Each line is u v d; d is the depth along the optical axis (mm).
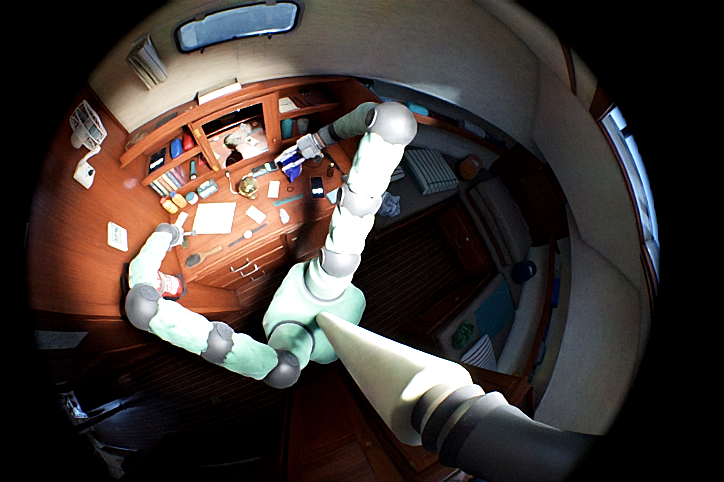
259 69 483
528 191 1391
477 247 1614
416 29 318
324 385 1318
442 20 225
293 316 637
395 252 1898
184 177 791
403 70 591
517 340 1232
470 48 330
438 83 639
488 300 1316
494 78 459
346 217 436
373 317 1726
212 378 1327
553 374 541
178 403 1153
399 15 257
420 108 1013
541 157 977
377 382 99
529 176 1292
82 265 169
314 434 744
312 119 1035
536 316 1170
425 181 1317
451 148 1549
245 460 1139
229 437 1191
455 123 1170
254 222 904
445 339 1183
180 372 1255
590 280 537
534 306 1252
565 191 722
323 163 1046
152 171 580
